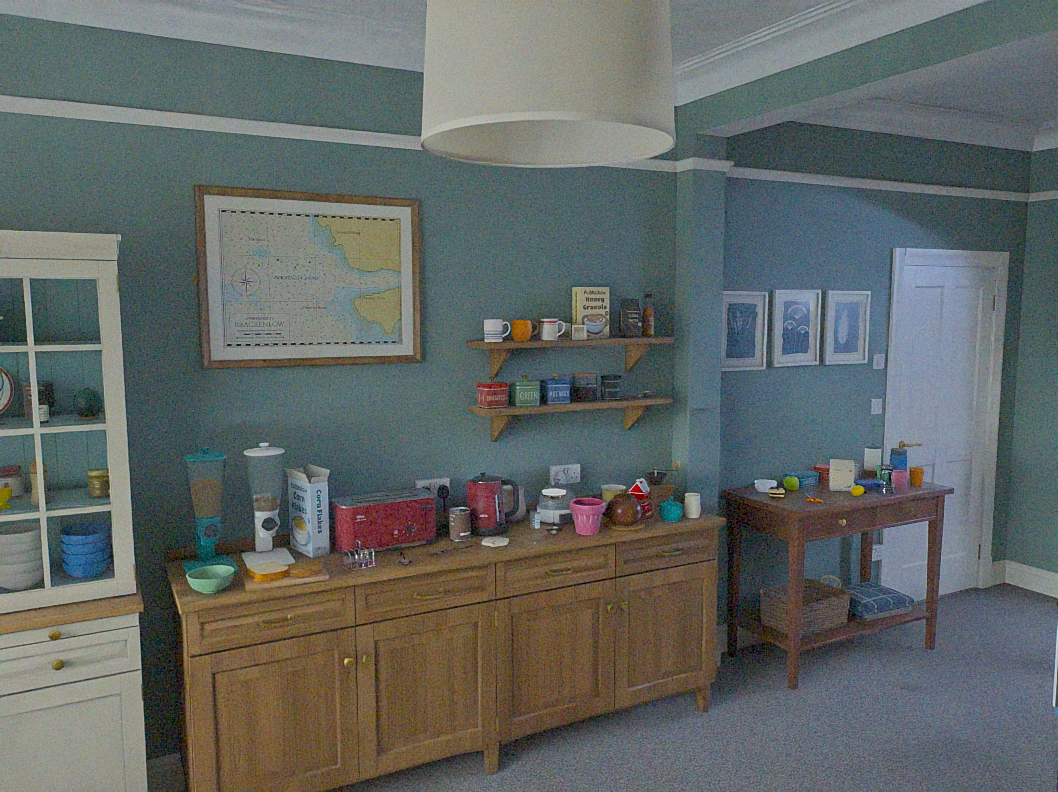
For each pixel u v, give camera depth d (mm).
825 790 3183
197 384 3098
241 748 2788
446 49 1378
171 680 3159
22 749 2546
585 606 3386
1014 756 3425
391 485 3491
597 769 3326
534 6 1298
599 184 3819
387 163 3350
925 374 5020
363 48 3234
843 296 4601
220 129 3042
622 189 3879
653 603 3545
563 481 3818
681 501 4125
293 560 3039
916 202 4815
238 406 3173
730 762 3375
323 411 3327
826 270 4538
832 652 4433
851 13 3004
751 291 4305
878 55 2990
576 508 3387
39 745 2567
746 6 3040
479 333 3611
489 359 3646
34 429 2553
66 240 2511
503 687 3238
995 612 5006
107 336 2617
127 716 2668
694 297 3987
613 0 1319
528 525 3558
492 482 3402
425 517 3264
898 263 4766
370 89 3289
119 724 2667
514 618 3239
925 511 4325
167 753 3179
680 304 4046
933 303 4990
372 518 3137
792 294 4424
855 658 4358
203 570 2819
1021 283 5342
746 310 4289
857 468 4523
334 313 3299
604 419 3959
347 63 3238
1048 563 5308
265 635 2787
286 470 3201
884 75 2972
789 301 4422
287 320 3217
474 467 3663
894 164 4701
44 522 2591
